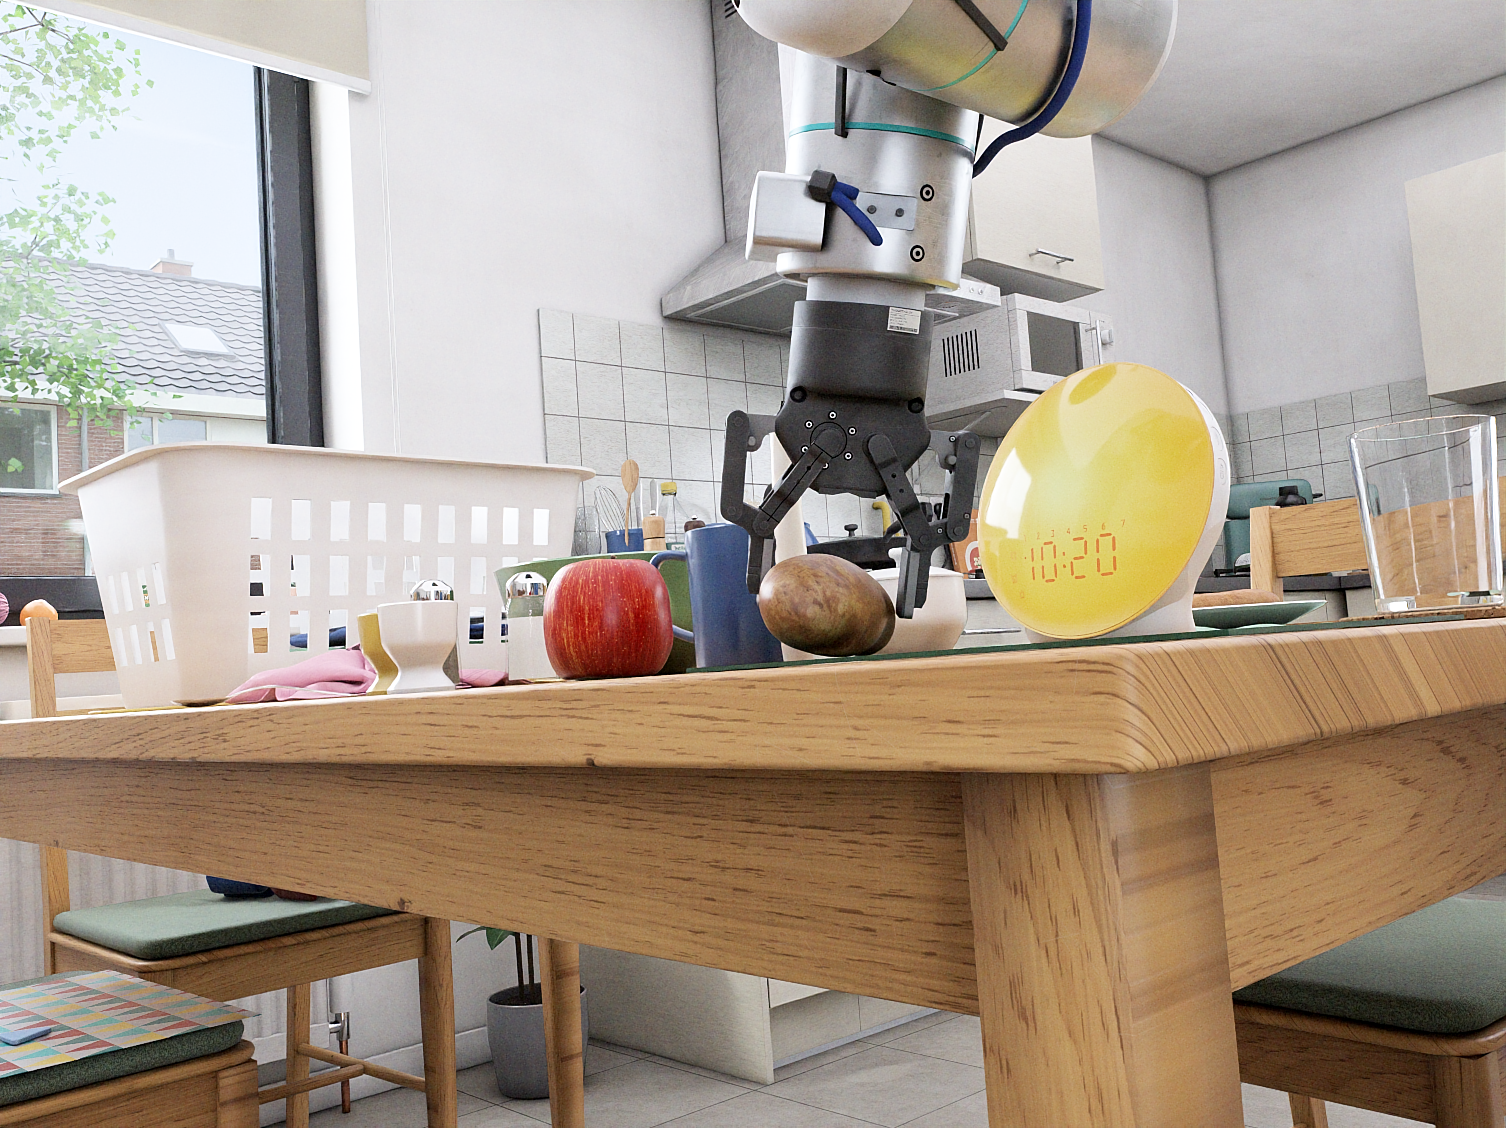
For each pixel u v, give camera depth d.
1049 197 3.738
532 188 2.984
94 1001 1.280
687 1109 2.294
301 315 2.743
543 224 2.994
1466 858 0.555
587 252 3.070
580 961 2.825
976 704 0.362
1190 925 0.377
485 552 1.604
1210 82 4.261
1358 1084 1.025
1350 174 4.731
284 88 2.772
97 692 2.259
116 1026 1.172
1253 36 3.954
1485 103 4.404
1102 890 0.360
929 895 0.426
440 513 1.939
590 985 2.798
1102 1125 0.360
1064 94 0.591
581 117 3.101
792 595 0.670
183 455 1.371
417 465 1.537
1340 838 0.480
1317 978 1.057
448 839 0.651
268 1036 2.292
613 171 3.148
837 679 0.401
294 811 0.783
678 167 3.290
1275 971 0.438
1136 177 4.787
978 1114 2.169
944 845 0.421
